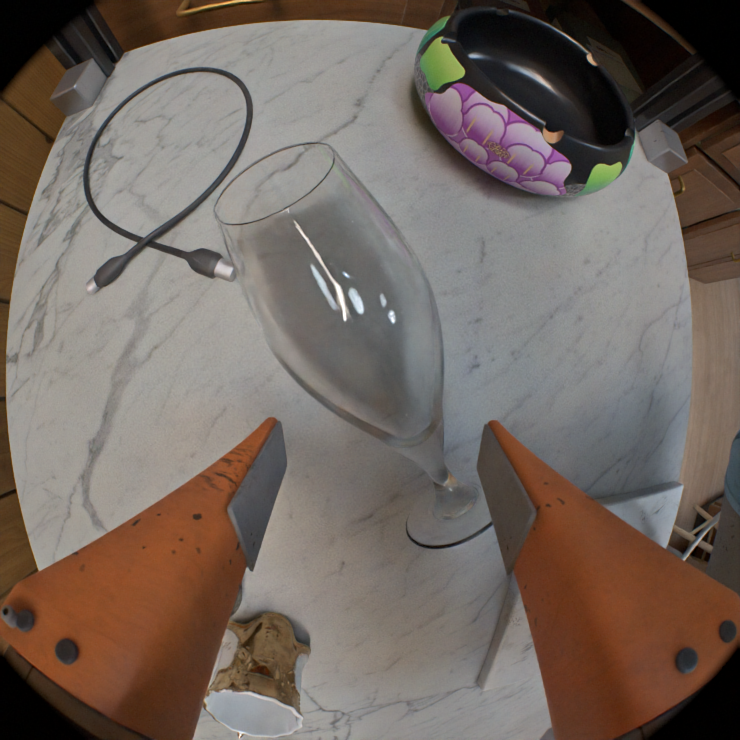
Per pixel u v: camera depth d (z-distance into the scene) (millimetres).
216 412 188
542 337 205
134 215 178
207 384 187
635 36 296
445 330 199
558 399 208
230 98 181
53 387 175
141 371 183
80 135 168
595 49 322
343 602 198
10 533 213
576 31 320
